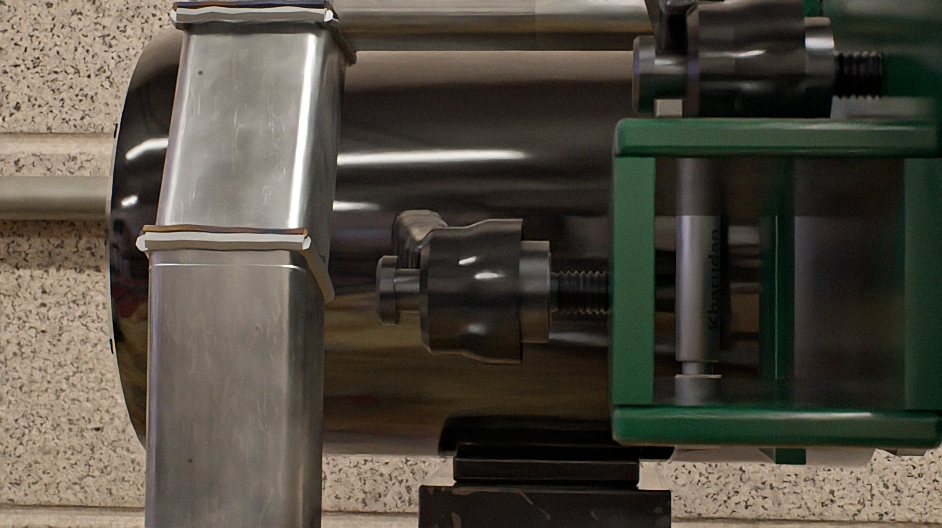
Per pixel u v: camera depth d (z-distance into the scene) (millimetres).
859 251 306
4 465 921
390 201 584
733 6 322
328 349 592
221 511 398
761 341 550
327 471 908
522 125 591
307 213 408
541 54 621
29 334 923
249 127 418
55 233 924
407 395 601
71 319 922
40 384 921
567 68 611
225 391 399
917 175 261
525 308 359
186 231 400
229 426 398
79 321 921
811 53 317
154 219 581
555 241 578
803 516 889
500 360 364
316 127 420
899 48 303
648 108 326
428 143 590
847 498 888
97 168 924
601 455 631
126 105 602
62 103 927
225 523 398
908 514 886
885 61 318
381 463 906
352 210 584
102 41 927
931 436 259
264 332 399
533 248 364
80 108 927
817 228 365
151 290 403
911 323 260
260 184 410
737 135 263
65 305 922
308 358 408
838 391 327
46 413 920
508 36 446
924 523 886
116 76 926
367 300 585
